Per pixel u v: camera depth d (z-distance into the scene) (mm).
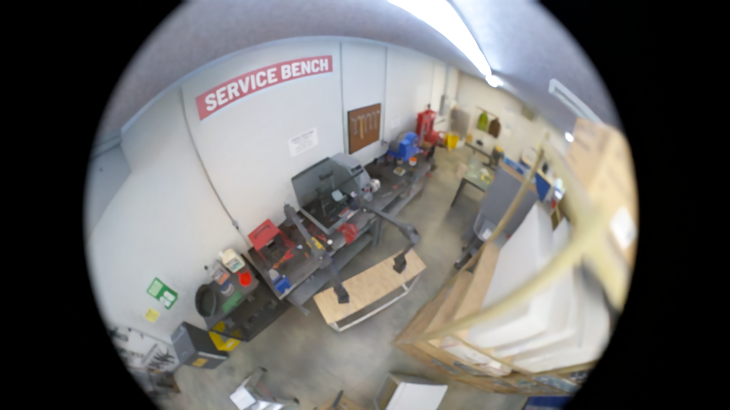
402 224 1273
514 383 415
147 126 280
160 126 401
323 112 1607
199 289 1207
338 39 1069
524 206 1641
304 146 1681
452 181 3915
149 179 479
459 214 3240
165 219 733
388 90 2097
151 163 453
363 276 1606
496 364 543
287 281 1497
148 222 552
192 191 924
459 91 4237
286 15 301
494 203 2032
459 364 854
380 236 2704
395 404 785
